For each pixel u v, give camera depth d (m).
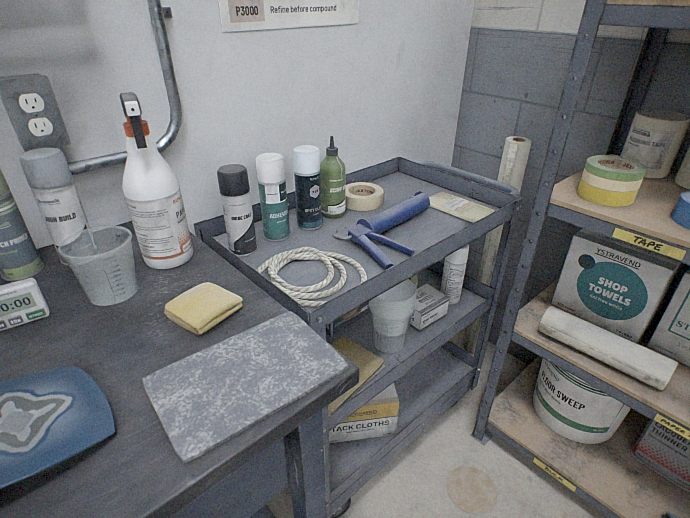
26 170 0.694
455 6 1.374
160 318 0.666
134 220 0.734
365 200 1.176
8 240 0.713
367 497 1.334
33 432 0.460
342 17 1.106
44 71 0.748
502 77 1.446
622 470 1.285
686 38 1.068
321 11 1.058
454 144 1.682
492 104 1.507
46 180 0.704
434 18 1.332
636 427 1.411
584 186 0.994
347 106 1.240
